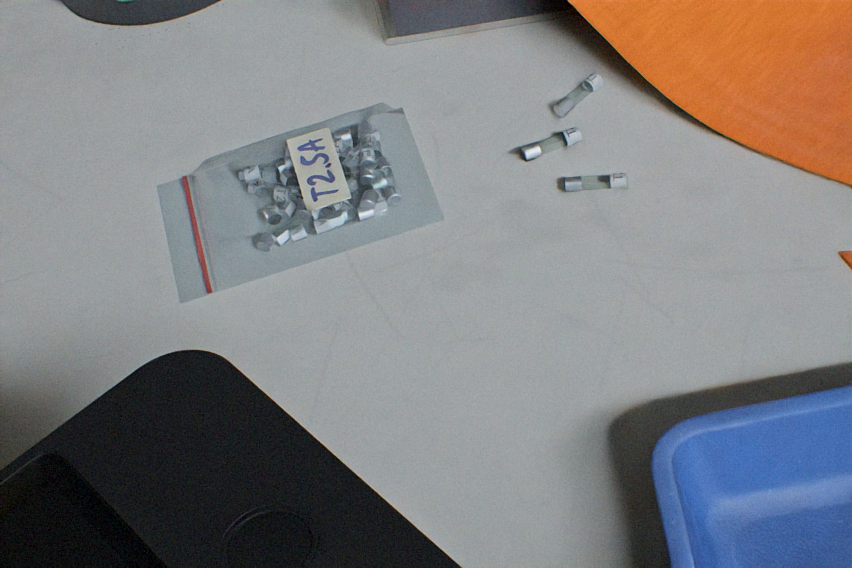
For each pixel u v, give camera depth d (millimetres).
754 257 522
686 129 566
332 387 518
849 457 454
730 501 457
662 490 435
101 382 537
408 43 623
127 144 614
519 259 540
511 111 588
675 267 526
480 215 556
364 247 556
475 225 554
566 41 608
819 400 444
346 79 616
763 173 546
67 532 346
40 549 344
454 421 501
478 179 568
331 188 561
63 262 578
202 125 613
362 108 603
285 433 353
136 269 569
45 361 548
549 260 537
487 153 576
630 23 570
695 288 518
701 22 573
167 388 367
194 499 346
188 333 545
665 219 540
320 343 531
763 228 530
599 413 493
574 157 567
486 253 544
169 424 360
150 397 366
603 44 603
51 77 650
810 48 577
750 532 453
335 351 528
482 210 558
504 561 465
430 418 503
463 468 489
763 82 569
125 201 593
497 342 518
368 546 330
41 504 352
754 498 457
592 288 526
